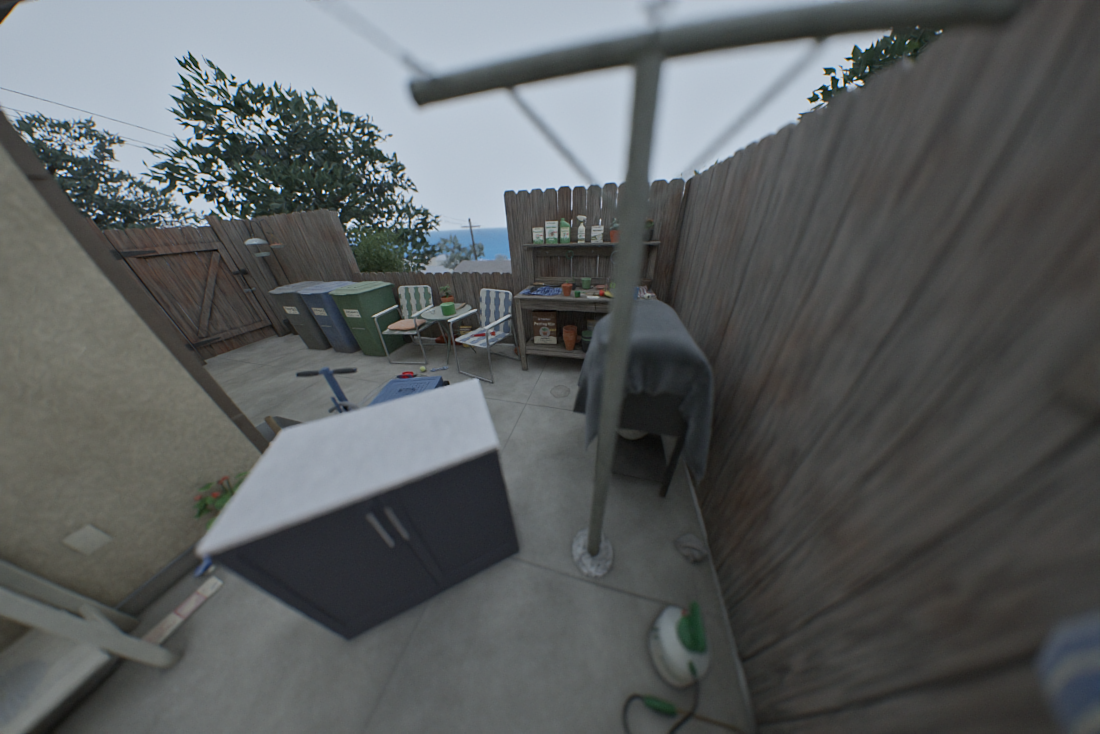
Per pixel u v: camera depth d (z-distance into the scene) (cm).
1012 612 30.0
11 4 70.2
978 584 33.6
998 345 34.3
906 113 48.4
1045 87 29.9
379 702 83.5
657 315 123.6
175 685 85.7
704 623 98.0
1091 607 24.0
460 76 43.1
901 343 47.5
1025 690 27.6
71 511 87.4
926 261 44.1
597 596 107.5
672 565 116.0
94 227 239.6
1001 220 34.5
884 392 49.9
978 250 37.0
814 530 63.3
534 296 235.8
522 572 116.4
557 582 112.5
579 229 230.3
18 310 75.5
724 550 105.2
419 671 89.9
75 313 85.9
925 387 43.0
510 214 254.9
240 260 352.0
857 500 53.3
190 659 91.9
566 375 267.7
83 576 90.1
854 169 59.9
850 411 57.0
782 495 75.9
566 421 205.6
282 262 371.6
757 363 95.3
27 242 75.8
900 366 47.4
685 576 112.0
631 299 54.9
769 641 73.8
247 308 367.6
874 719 43.9
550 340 280.1
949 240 40.8
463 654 93.6
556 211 242.5
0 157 69.6
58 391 83.8
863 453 53.0
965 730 32.1
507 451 180.6
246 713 80.8
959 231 39.6
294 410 231.9
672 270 241.9
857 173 59.1
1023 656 28.3
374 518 72.0
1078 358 27.0
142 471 103.6
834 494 58.8
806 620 62.1
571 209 238.8
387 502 73.3
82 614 84.4
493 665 90.8
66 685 67.9
